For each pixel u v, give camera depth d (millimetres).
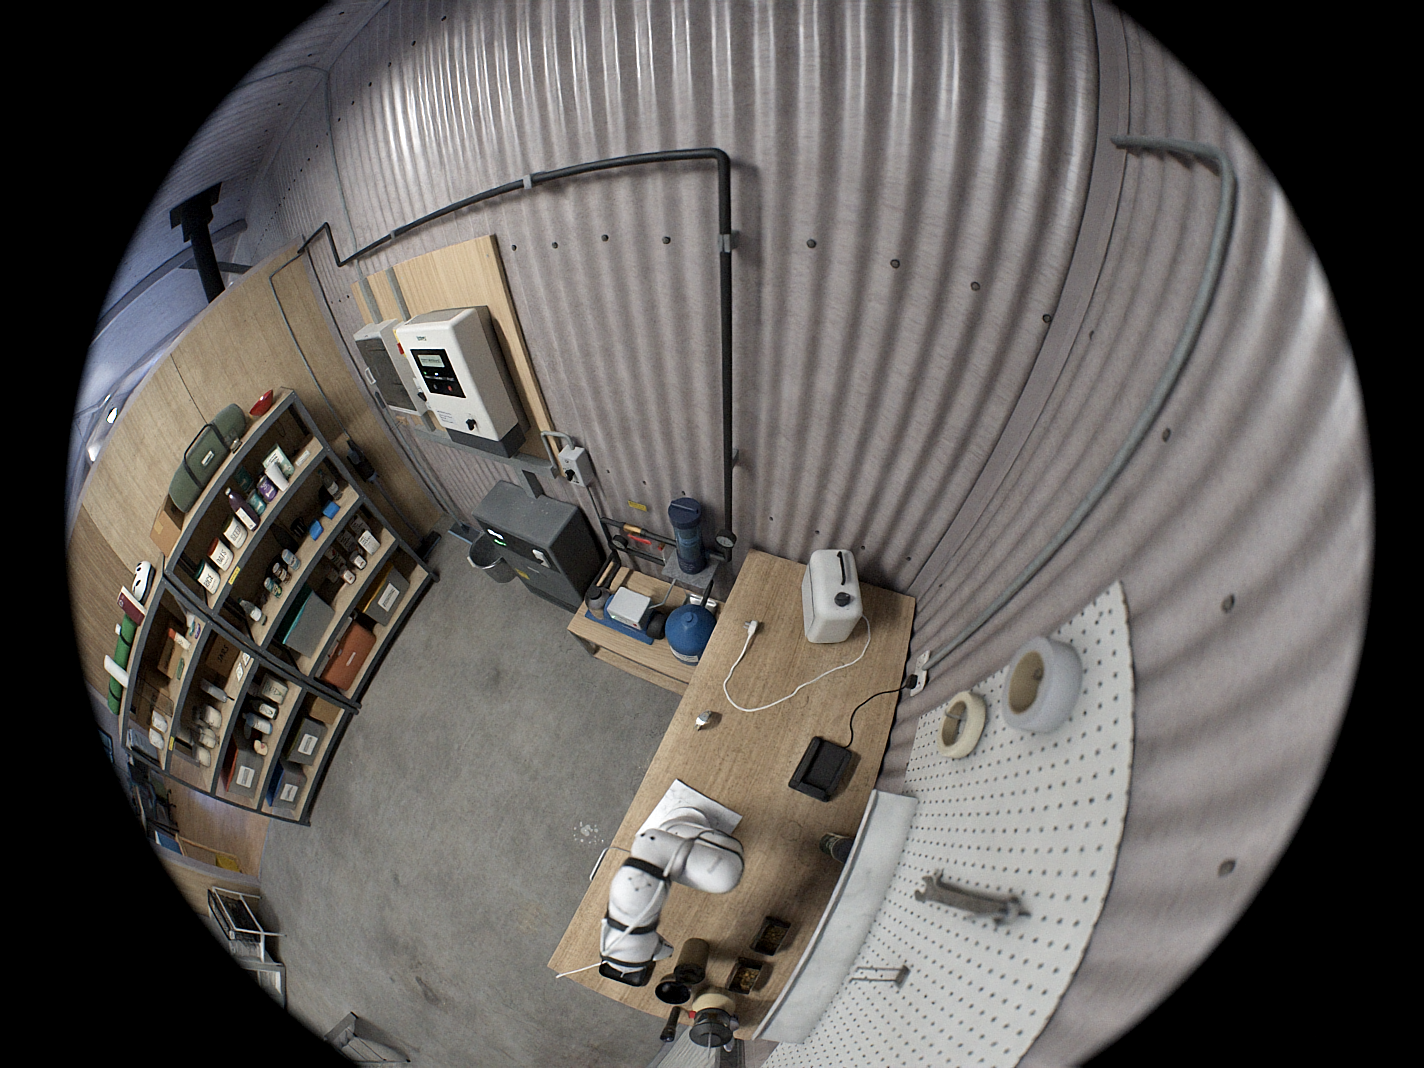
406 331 923
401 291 1005
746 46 322
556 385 1168
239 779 660
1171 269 180
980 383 673
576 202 667
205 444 654
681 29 302
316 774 1269
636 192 625
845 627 1046
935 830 458
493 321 1004
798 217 588
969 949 197
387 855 1161
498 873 1265
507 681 1952
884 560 1228
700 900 715
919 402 789
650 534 1503
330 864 953
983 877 277
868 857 520
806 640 1181
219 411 791
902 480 953
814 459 1024
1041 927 138
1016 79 194
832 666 1125
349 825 1202
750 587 1301
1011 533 680
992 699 498
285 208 696
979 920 224
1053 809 242
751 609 1252
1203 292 126
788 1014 306
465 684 1921
